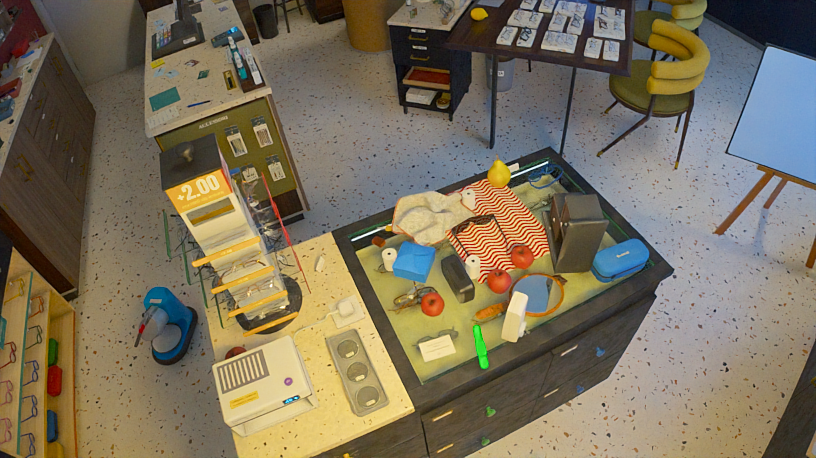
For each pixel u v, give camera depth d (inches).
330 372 47.69
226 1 116.75
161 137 79.94
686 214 100.59
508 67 131.49
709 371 75.96
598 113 127.65
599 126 123.78
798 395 63.60
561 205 53.48
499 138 123.76
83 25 157.84
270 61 165.13
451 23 108.75
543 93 136.01
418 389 45.64
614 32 98.30
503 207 60.60
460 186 63.90
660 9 171.13
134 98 160.31
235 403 40.88
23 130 93.51
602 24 101.16
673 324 83.24
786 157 76.98
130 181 127.62
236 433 43.89
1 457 48.09
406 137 127.50
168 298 86.00
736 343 78.57
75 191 113.89
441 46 112.31
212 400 82.16
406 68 128.84
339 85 148.72
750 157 81.40
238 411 40.36
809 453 45.85
